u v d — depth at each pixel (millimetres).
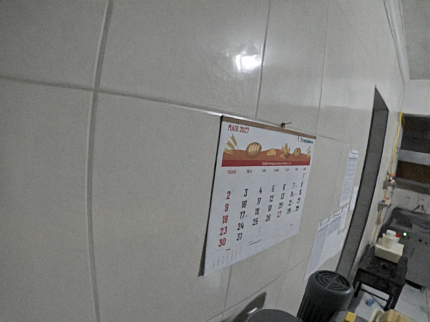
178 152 377
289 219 703
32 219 240
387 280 1852
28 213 236
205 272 473
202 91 384
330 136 824
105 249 318
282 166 609
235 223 517
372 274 1959
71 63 238
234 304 604
